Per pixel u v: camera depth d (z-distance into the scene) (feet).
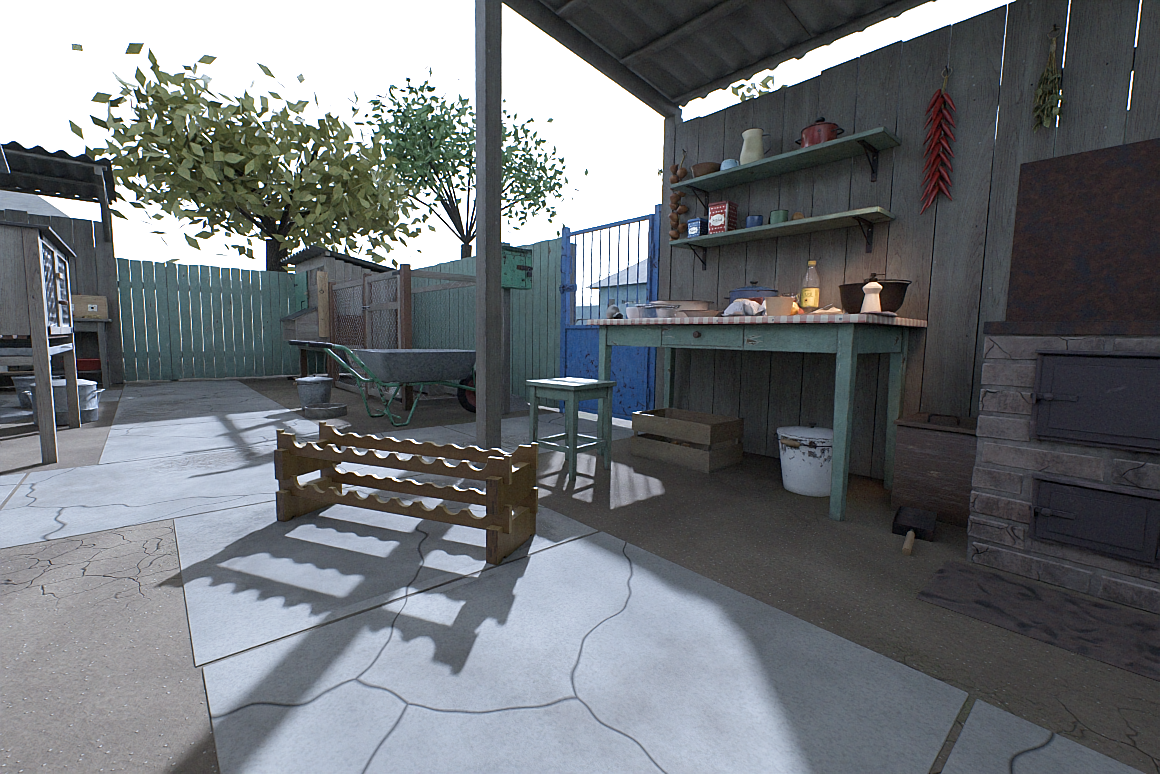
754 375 9.035
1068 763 2.553
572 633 3.595
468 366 12.533
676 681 3.111
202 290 21.113
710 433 7.874
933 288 6.927
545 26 7.974
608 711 2.852
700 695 2.992
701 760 2.532
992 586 4.397
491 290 7.595
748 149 8.306
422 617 3.766
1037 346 4.441
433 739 2.635
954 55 6.624
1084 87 5.739
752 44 8.376
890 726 2.776
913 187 7.049
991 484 4.736
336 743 2.599
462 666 3.218
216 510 5.943
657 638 3.552
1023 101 6.134
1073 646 3.543
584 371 13.078
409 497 6.517
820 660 3.338
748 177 8.661
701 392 9.918
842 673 3.211
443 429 11.192
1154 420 3.892
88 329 17.273
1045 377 4.360
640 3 7.848
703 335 7.281
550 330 14.275
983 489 4.791
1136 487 4.043
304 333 18.808
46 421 7.824
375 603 3.951
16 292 7.520
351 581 4.294
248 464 7.999
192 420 11.787
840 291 7.083
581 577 4.432
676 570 4.595
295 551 4.861
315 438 10.025
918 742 2.668
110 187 18.106
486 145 7.340
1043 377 4.370
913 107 7.002
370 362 11.775
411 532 5.372
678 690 3.032
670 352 10.044
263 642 3.433
